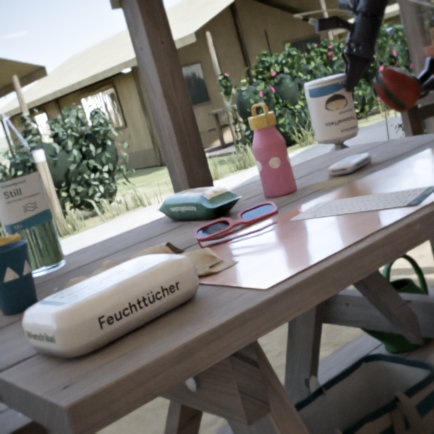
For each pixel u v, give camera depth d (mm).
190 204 1301
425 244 3405
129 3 1912
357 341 2457
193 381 761
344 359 2338
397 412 1252
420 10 2656
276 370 2408
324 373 2273
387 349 2290
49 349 703
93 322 690
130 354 666
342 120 1379
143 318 734
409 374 1420
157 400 2437
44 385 647
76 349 681
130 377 620
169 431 1127
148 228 1389
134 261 816
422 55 2704
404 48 5402
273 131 1323
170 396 829
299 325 1825
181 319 732
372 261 826
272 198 1336
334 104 1372
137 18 1904
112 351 690
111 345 710
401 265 3178
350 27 1386
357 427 1196
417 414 1226
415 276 2976
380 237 839
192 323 708
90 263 1197
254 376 721
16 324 907
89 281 775
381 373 1472
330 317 1775
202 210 1274
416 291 2287
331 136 1388
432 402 1321
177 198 1341
